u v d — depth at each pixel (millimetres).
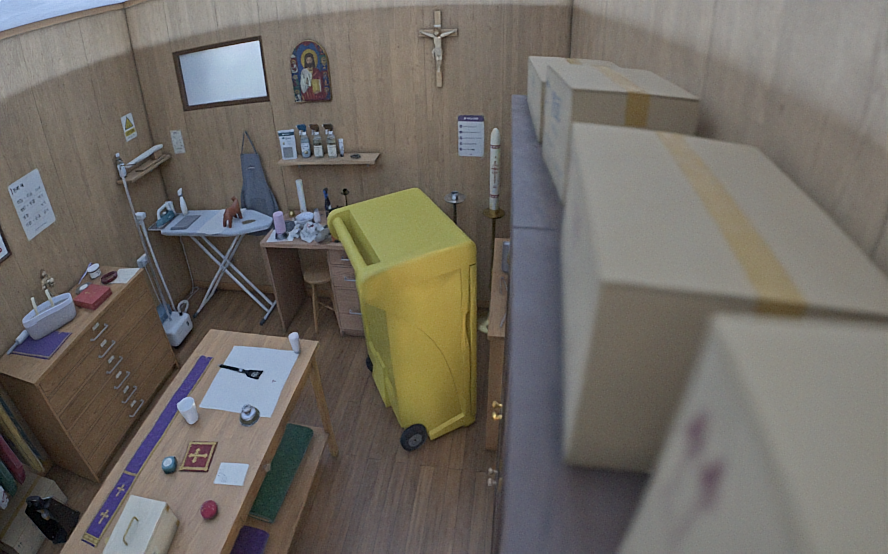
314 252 4131
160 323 3324
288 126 3534
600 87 794
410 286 2341
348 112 3413
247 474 1787
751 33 641
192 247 4326
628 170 499
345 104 3383
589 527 376
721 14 747
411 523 2522
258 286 4437
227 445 1905
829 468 117
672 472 216
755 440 139
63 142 2713
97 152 3081
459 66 3124
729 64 735
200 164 3819
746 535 134
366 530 2485
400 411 2755
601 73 928
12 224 2325
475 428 3076
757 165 533
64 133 2711
